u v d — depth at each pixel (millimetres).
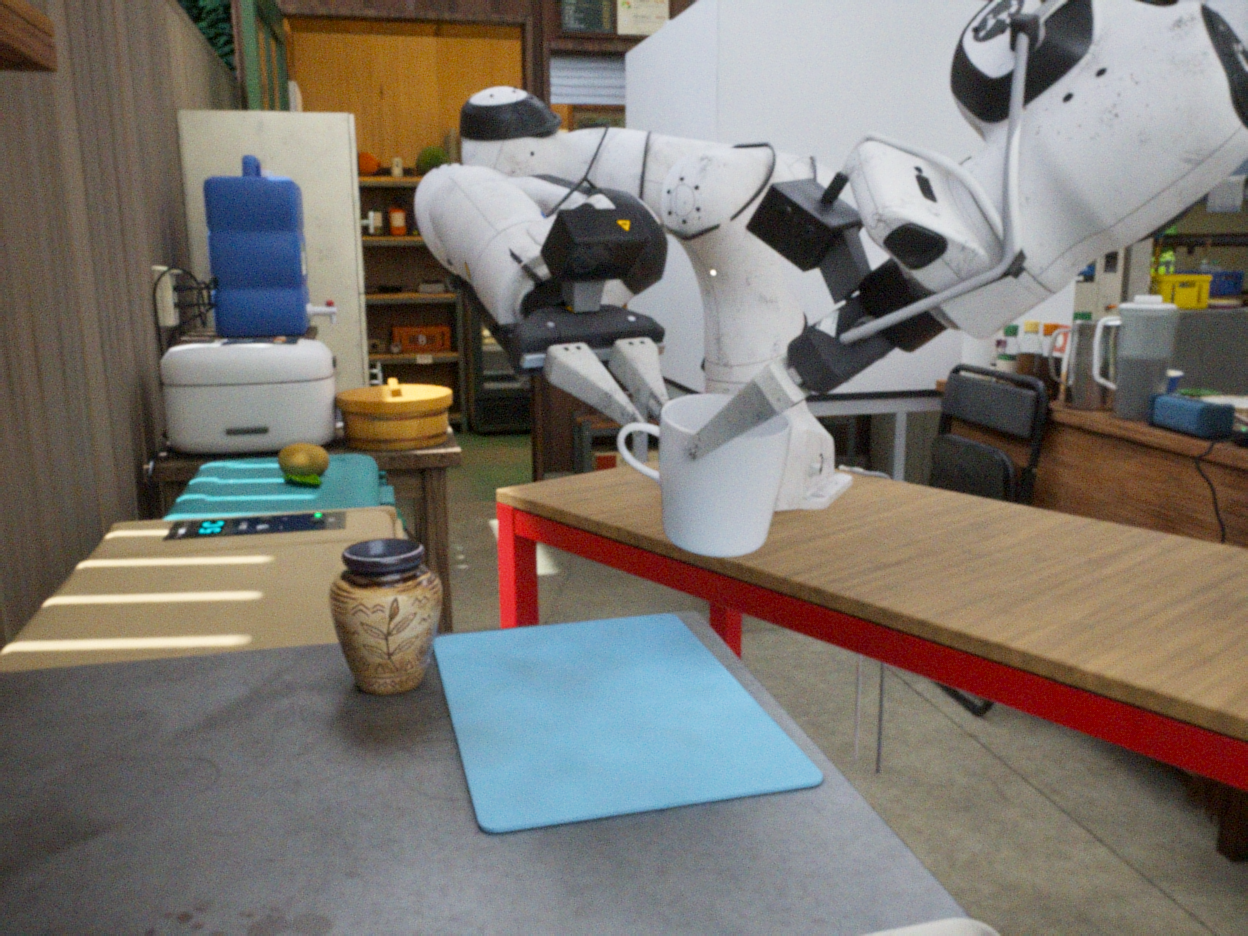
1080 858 2055
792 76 2864
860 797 614
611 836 576
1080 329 2426
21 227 1468
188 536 1281
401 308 6889
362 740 689
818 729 2604
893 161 567
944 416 2904
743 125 2860
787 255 619
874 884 531
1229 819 1948
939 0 2916
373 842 571
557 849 564
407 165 6722
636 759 655
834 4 2851
